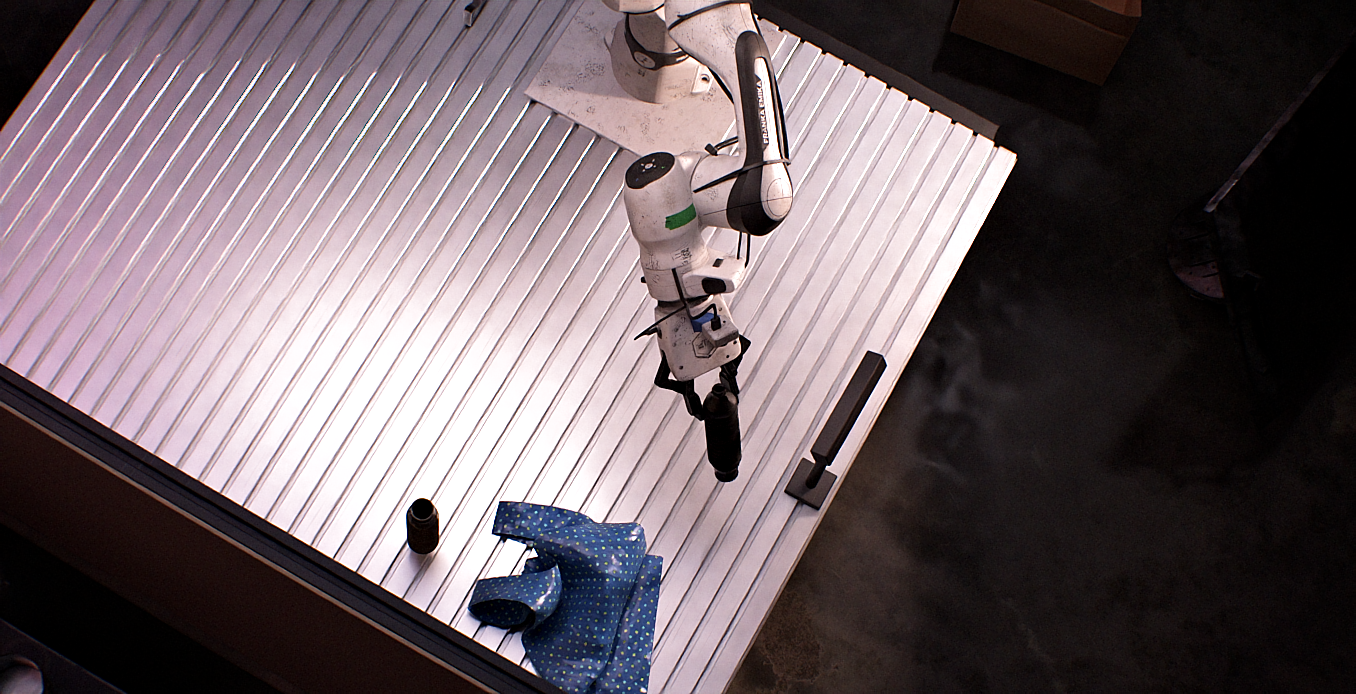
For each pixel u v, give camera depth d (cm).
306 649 309.5
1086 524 433.2
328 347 357.2
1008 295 446.8
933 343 442.2
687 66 367.6
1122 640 426.5
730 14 303.4
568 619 343.6
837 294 367.5
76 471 287.6
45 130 364.7
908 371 439.9
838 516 429.4
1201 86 465.9
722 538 354.2
